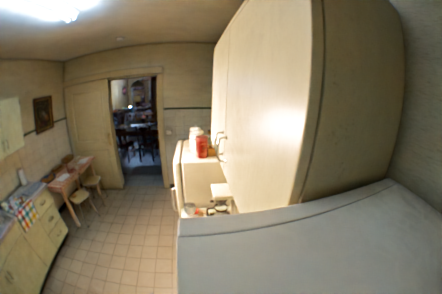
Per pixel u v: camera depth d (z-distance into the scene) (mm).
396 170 246
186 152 1375
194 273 111
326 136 193
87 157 2324
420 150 181
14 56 515
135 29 1448
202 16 1329
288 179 222
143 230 2003
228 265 121
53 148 1807
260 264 122
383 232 130
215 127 930
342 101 180
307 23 146
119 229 1917
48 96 1522
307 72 167
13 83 691
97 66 2025
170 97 2523
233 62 494
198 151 1250
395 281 64
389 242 112
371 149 228
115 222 2023
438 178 129
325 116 182
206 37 2061
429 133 155
